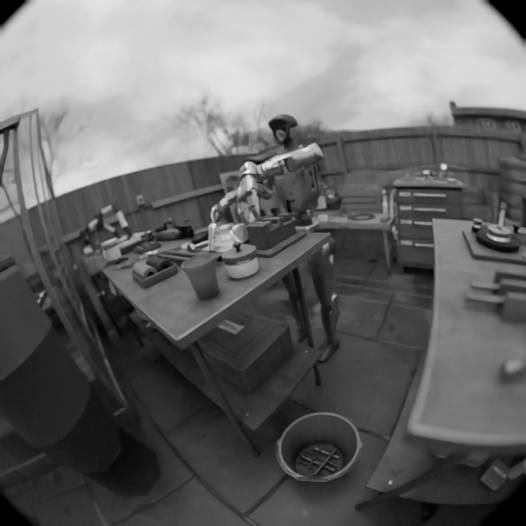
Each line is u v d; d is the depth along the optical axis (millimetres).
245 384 730
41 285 2264
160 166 3642
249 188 687
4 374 215
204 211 4494
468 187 2444
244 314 1021
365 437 659
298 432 649
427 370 129
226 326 959
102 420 493
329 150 4238
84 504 296
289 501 468
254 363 738
